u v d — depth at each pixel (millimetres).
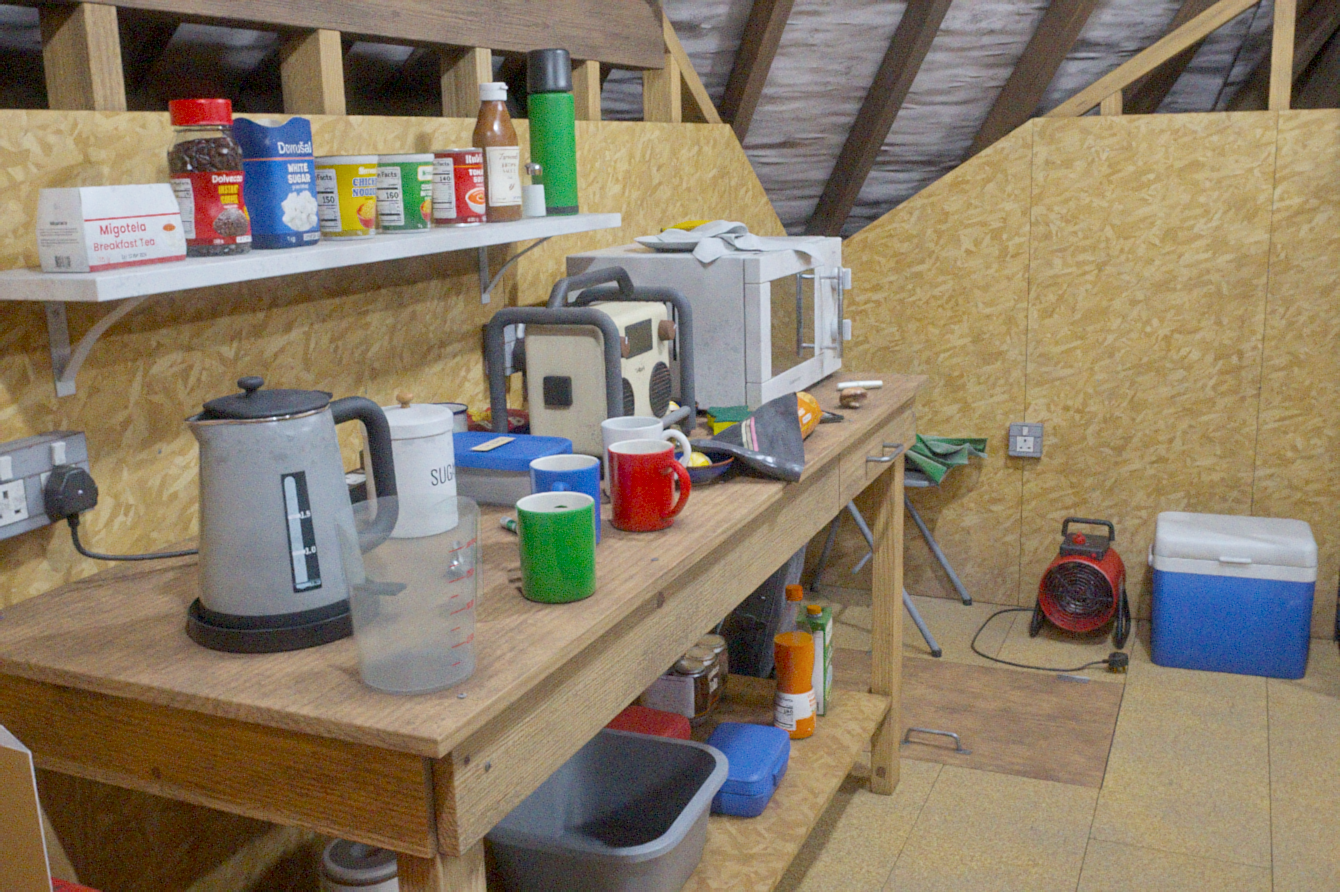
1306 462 3273
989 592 3686
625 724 2295
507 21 2181
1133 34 3376
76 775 1218
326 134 1753
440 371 2043
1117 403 3432
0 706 1243
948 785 2646
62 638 1224
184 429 1548
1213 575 3108
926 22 3021
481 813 1086
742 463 1837
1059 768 2701
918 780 2671
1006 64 3364
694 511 1599
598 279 1872
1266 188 3177
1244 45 3515
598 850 1735
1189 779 2635
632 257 2156
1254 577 3074
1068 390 3477
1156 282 3328
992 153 3425
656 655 1406
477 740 1073
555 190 2084
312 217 1526
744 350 2114
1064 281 3420
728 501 1640
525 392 2293
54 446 1317
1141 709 2969
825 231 3648
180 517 1551
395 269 1917
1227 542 3085
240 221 1403
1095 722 2911
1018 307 3483
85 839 1329
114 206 1254
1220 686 3079
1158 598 3176
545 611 1262
